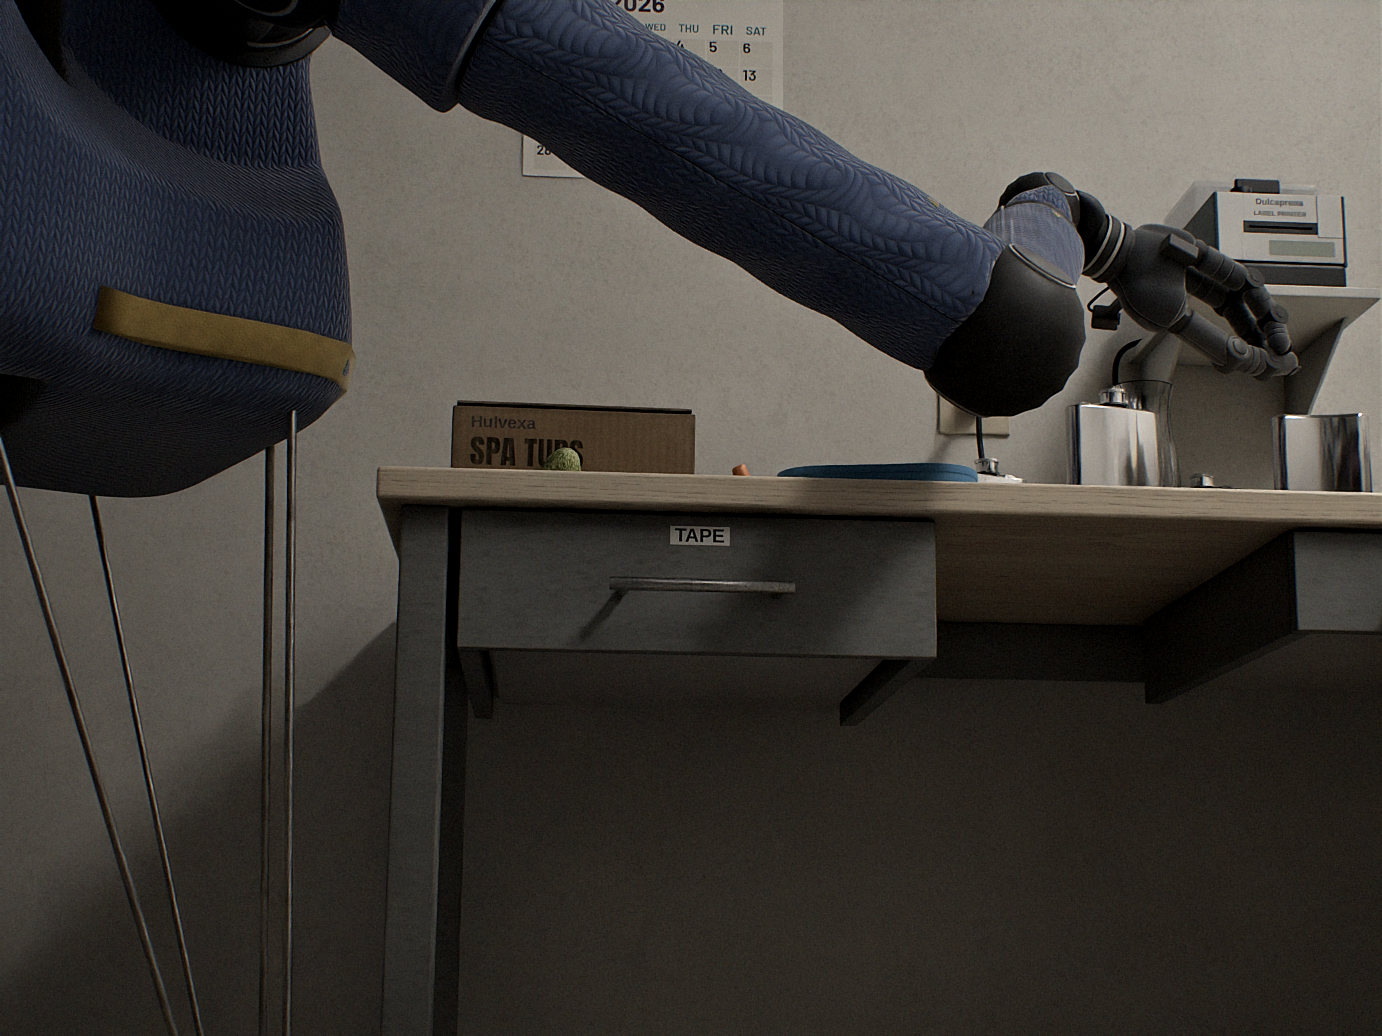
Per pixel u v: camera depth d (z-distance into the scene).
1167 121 2.625
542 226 2.547
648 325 2.531
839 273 1.500
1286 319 2.082
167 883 1.737
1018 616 2.374
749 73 2.601
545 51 1.463
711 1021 2.373
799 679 2.116
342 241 1.539
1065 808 2.446
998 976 2.403
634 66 1.473
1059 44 2.637
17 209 1.377
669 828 2.413
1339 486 2.113
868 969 2.395
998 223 1.807
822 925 2.402
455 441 2.041
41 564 2.429
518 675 2.113
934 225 1.504
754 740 2.439
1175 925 2.427
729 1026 2.373
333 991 2.354
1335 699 2.492
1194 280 2.102
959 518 1.889
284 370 1.503
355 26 1.476
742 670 2.062
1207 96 2.635
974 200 2.588
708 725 2.439
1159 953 2.419
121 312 1.425
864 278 1.499
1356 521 1.890
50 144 1.397
